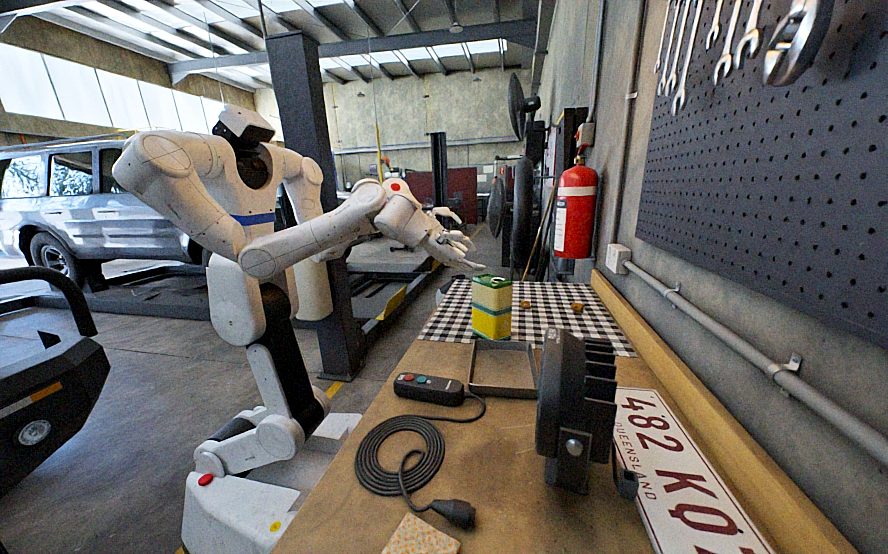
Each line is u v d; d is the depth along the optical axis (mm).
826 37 336
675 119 661
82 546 1225
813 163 346
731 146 482
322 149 1841
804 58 318
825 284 328
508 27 8896
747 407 459
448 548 367
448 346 852
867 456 303
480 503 426
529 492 439
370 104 14354
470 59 11866
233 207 801
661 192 715
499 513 412
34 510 1377
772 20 411
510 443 523
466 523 386
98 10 8564
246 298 842
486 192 13896
